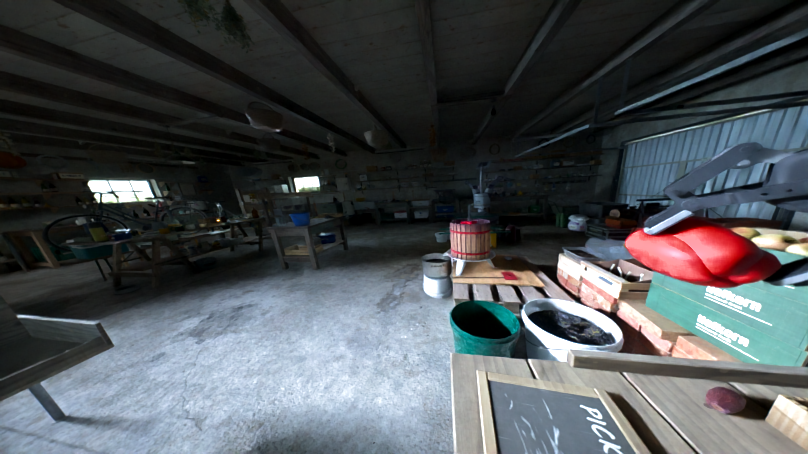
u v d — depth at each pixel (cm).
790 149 220.7
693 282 18.4
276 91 229.2
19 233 320.8
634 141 421.7
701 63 199.3
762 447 23.4
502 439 25.1
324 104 269.8
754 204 251.9
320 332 139.4
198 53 156.1
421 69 203.6
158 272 231.8
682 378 31.8
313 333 138.9
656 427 25.9
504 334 115.6
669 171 342.8
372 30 150.6
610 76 240.6
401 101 274.7
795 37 94.8
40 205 344.0
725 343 66.4
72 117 250.6
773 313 56.2
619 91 284.5
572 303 109.8
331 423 83.8
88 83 194.0
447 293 173.1
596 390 30.1
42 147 358.9
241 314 167.0
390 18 141.0
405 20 143.5
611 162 453.0
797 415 23.4
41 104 226.8
